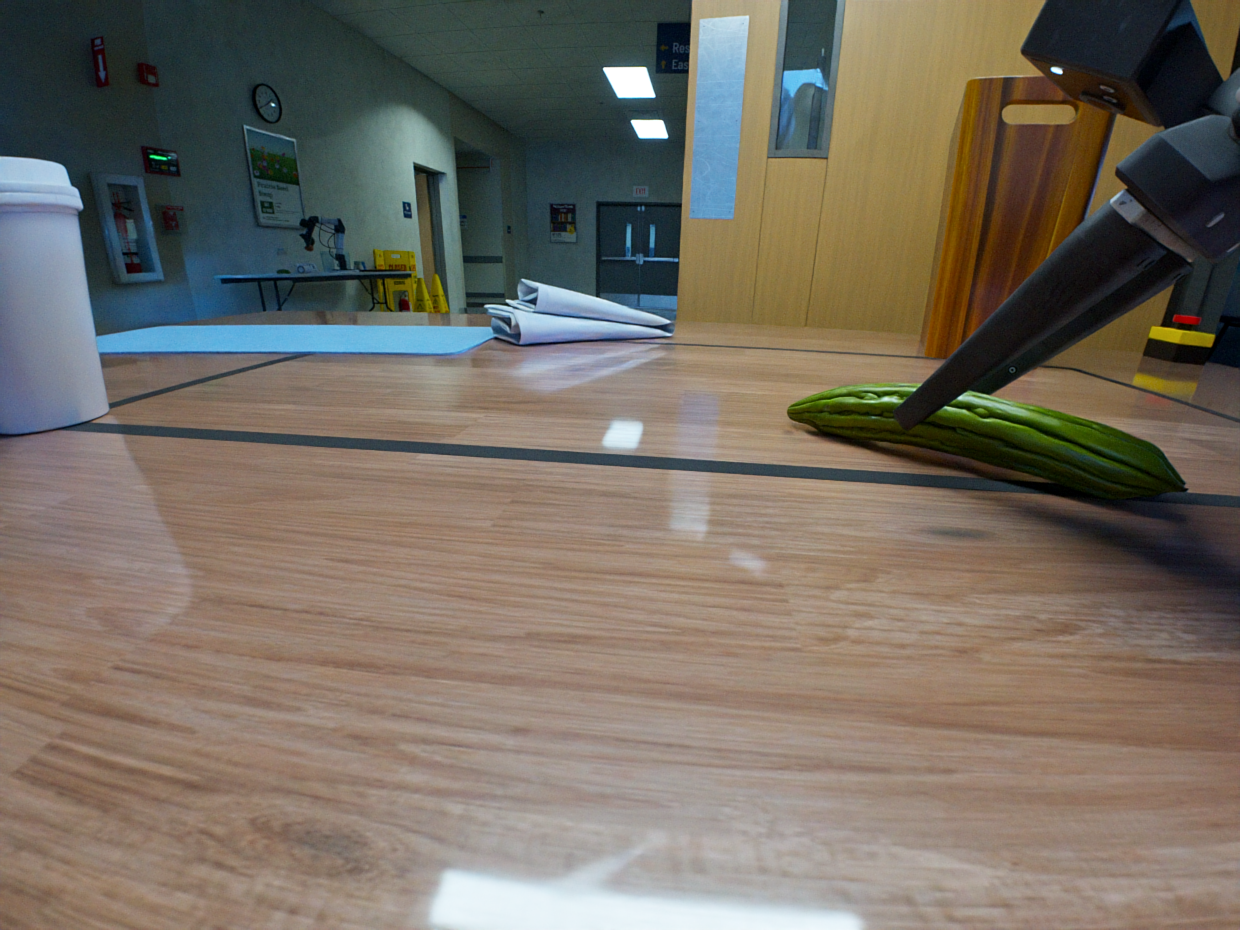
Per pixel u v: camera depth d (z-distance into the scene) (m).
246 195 3.924
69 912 0.061
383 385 0.385
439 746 0.097
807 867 0.078
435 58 5.719
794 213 1.090
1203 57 0.145
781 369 0.502
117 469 0.216
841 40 0.946
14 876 0.063
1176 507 0.217
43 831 0.071
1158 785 0.089
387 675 0.113
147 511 0.180
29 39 2.208
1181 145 0.122
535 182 10.206
